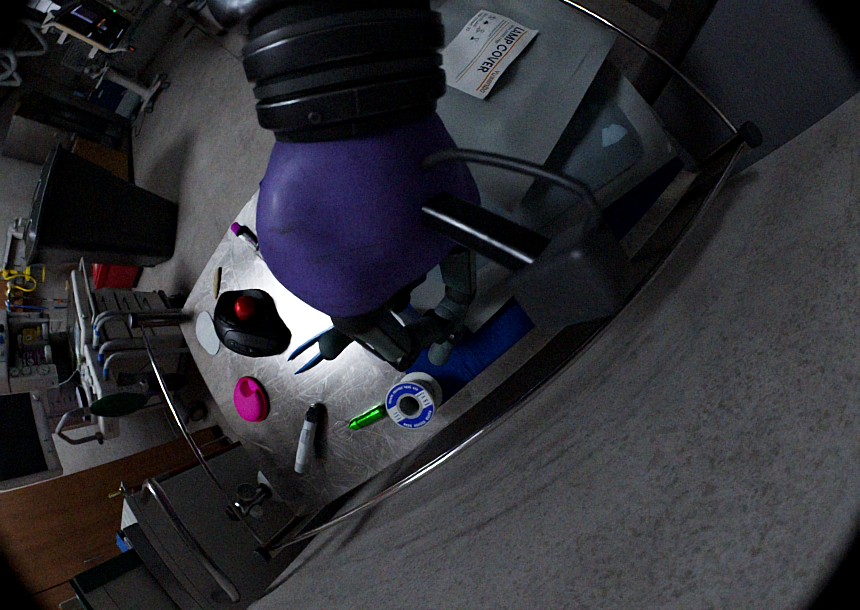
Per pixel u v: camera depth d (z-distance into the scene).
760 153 0.208
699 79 0.227
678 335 0.186
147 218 1.356
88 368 0.606
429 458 0.466
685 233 0.161
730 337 0.122
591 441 0.182
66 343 0.734
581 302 0.054
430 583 0.148
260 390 0.342
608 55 0.942
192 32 2.135
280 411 0.339
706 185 0.377
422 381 0.285
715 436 0.086
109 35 0.681
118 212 1.100
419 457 0.517
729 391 0.097
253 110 1.475
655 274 0.168
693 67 0.220
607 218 0.248
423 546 0.207
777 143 0.163
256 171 1.419
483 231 0.069
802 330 0.061
